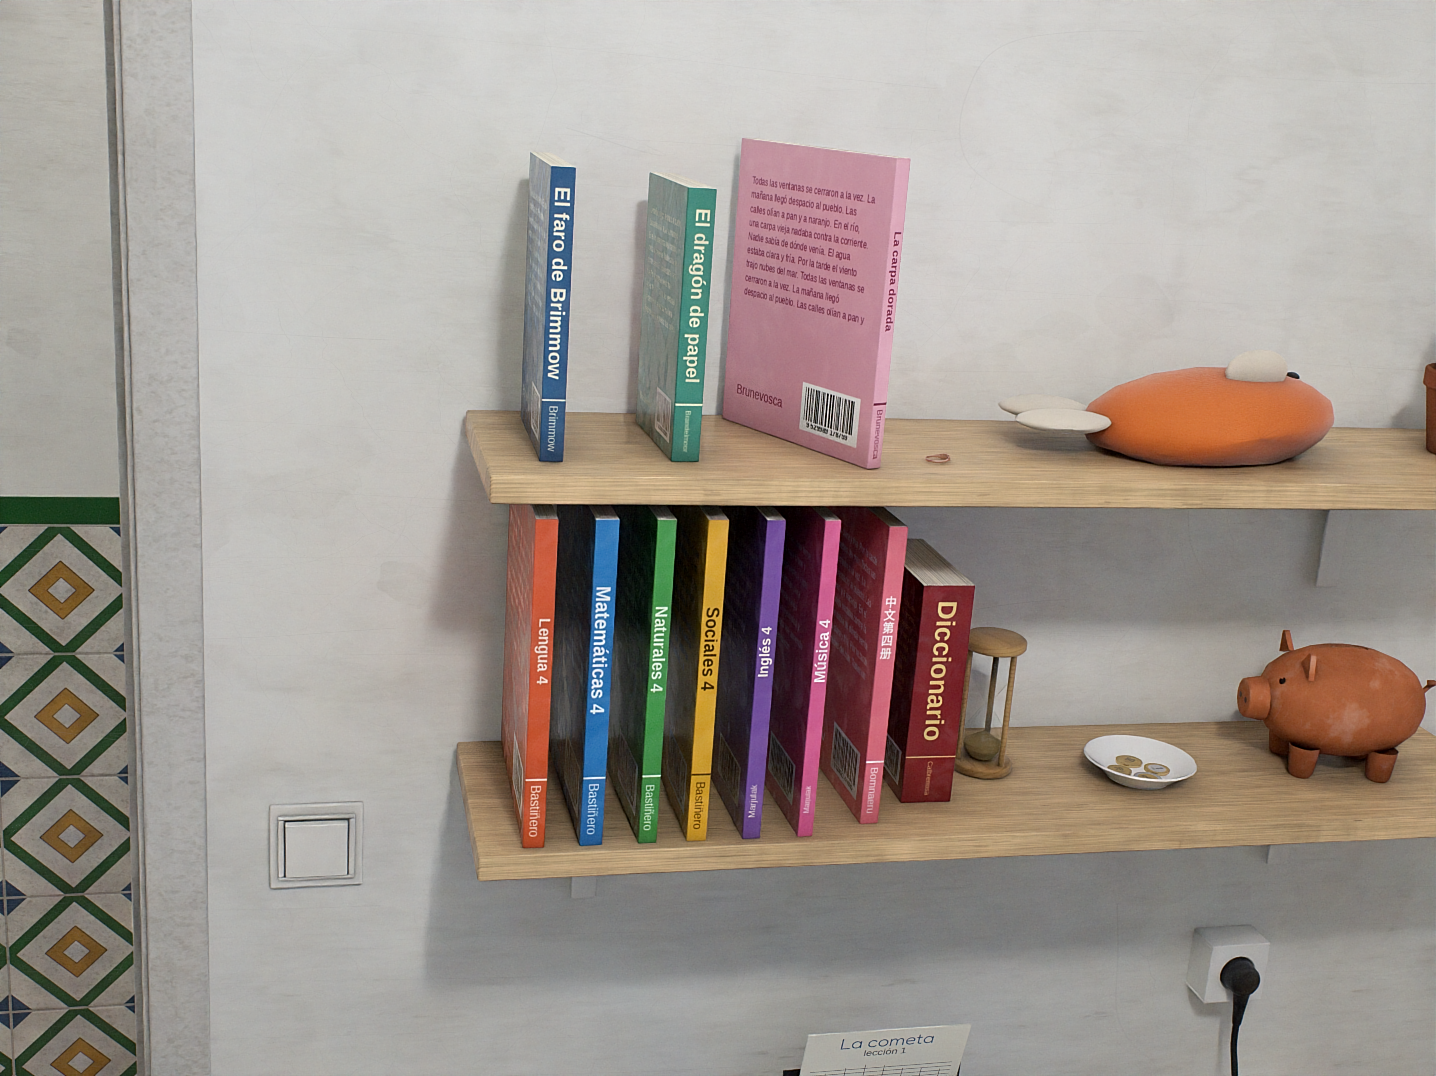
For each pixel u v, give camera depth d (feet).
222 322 4.352
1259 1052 5.852
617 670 4.508
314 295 4.385
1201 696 5.375
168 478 4.389
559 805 4.429
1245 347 5.052
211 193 4.255
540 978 5.119
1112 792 4.763
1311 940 5.763
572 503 3.917
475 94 4.333
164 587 4.469
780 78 4.501
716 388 4.709
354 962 4.960
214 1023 4.913
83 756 8.269
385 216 4.369
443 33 4.273
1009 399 4.634
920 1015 5.480
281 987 4.929
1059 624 5.180
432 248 4.420
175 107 4.136
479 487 4.634
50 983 8.567
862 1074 5.124
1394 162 4.989
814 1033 5.405
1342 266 5.049
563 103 4.390
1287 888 5.675
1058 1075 5.680
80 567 8.002
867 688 4.381
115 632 8.129
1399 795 4.888
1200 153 4.840
